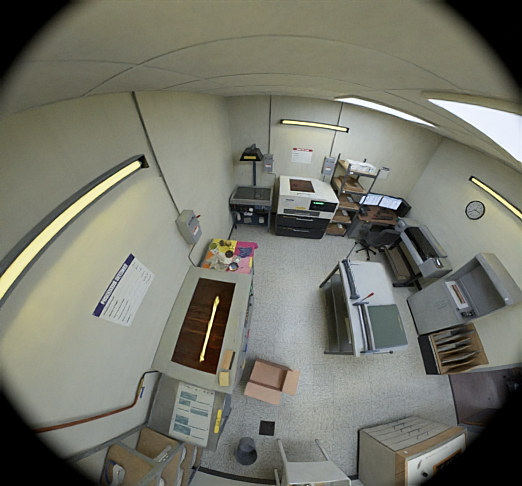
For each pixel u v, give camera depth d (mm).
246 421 1132
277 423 1109
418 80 270
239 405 1277
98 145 493
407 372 1277
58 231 365
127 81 390
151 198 971
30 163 224
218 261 1770
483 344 704
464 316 985
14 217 199
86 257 516
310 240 3271
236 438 972
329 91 1052
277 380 1503
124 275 761
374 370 1427
